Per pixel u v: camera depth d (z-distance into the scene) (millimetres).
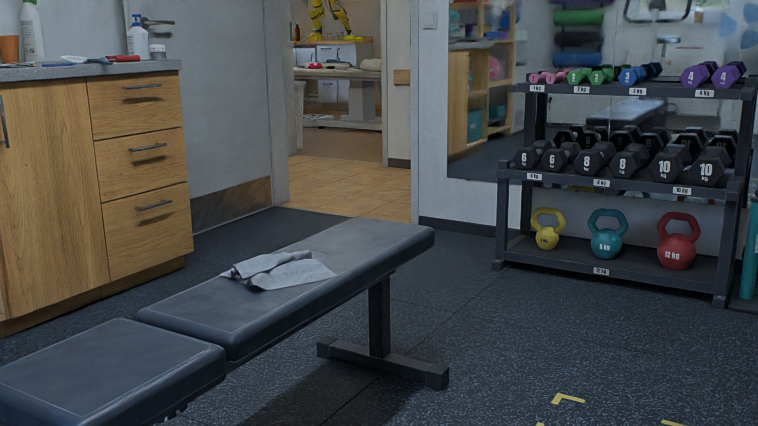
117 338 1291
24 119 2263
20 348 2278
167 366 1180
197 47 3363
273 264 1624
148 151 2719
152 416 1120
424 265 3019
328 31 9151
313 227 3629
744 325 2368
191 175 3425
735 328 2346
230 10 3539
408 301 2622
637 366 2095
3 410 1107
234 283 1565
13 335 2377
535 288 2734
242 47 3651
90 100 2467
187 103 3346
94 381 1133
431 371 1973
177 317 1382
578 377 2034
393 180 4733
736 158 2676
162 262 2851
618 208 3063
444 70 3345
